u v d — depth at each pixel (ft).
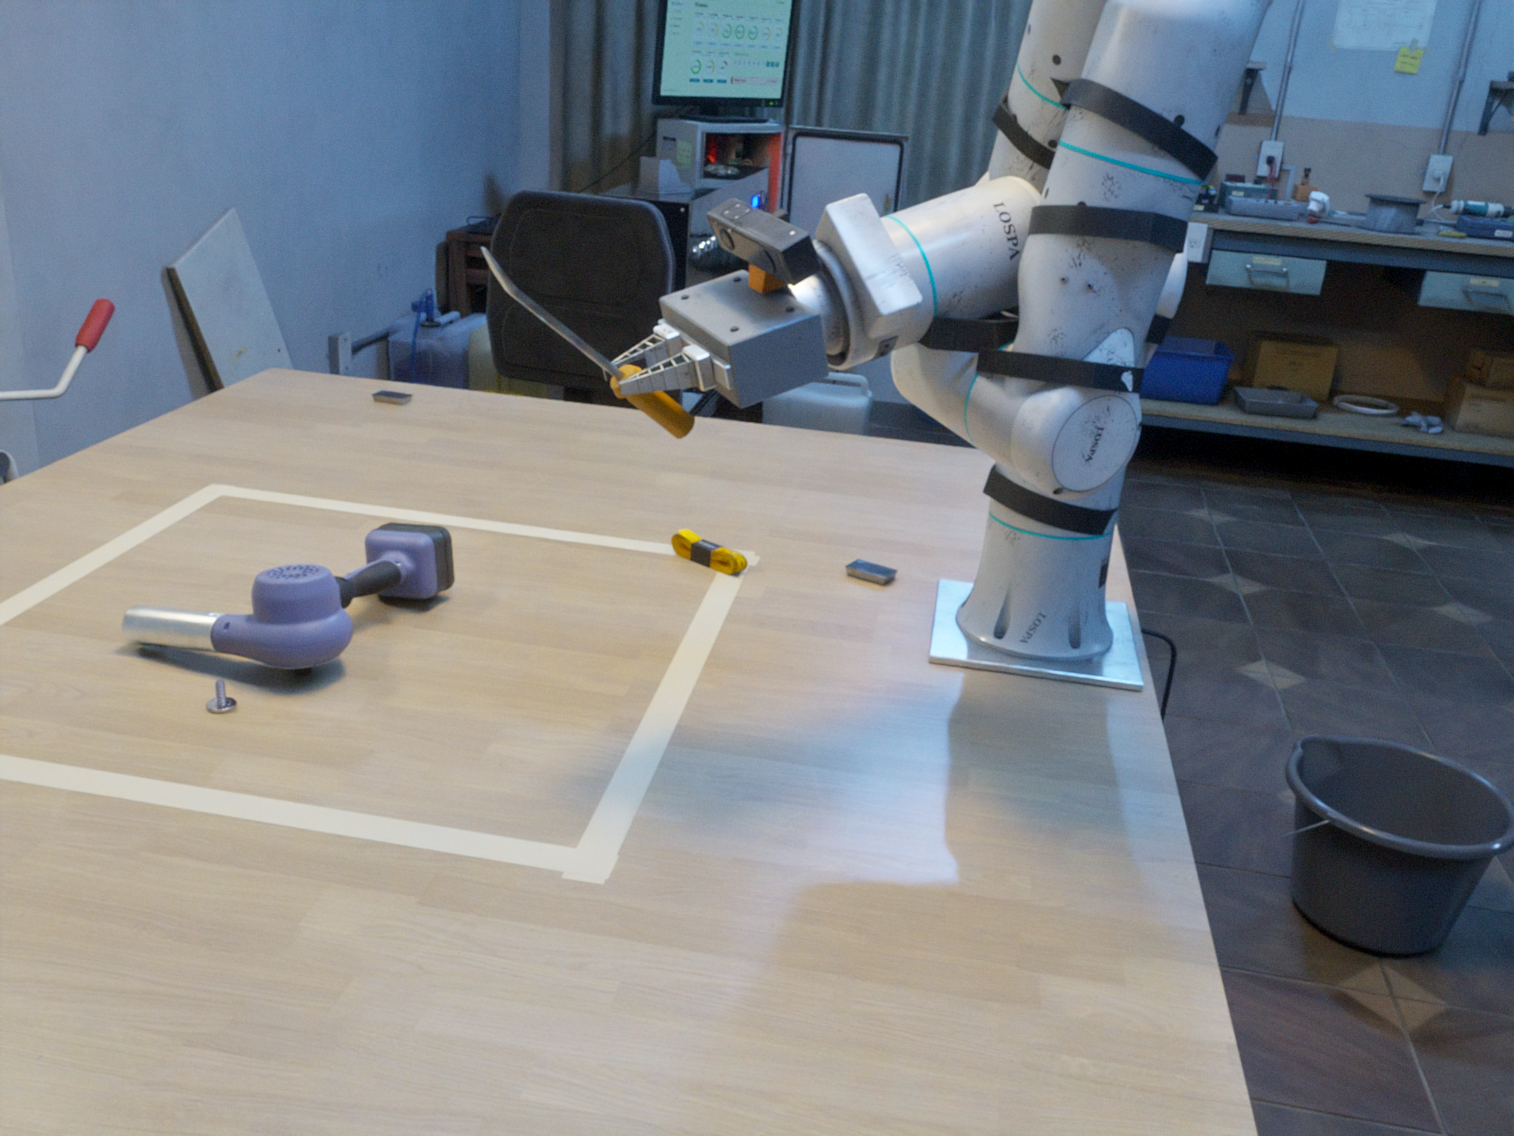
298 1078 2.471
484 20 15.179
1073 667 4.292
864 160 14.645
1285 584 12.052
